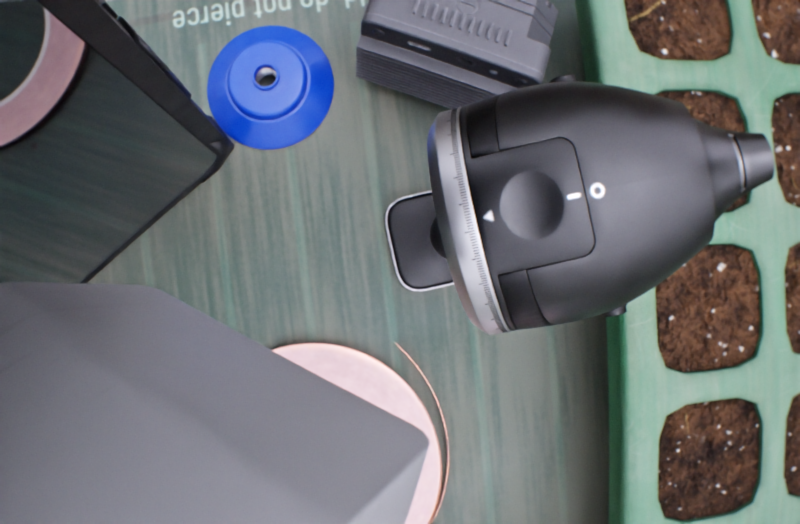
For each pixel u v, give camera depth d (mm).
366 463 67
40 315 86
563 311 117
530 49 219
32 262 222
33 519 55
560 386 294
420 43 225
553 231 106
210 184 296
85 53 136
